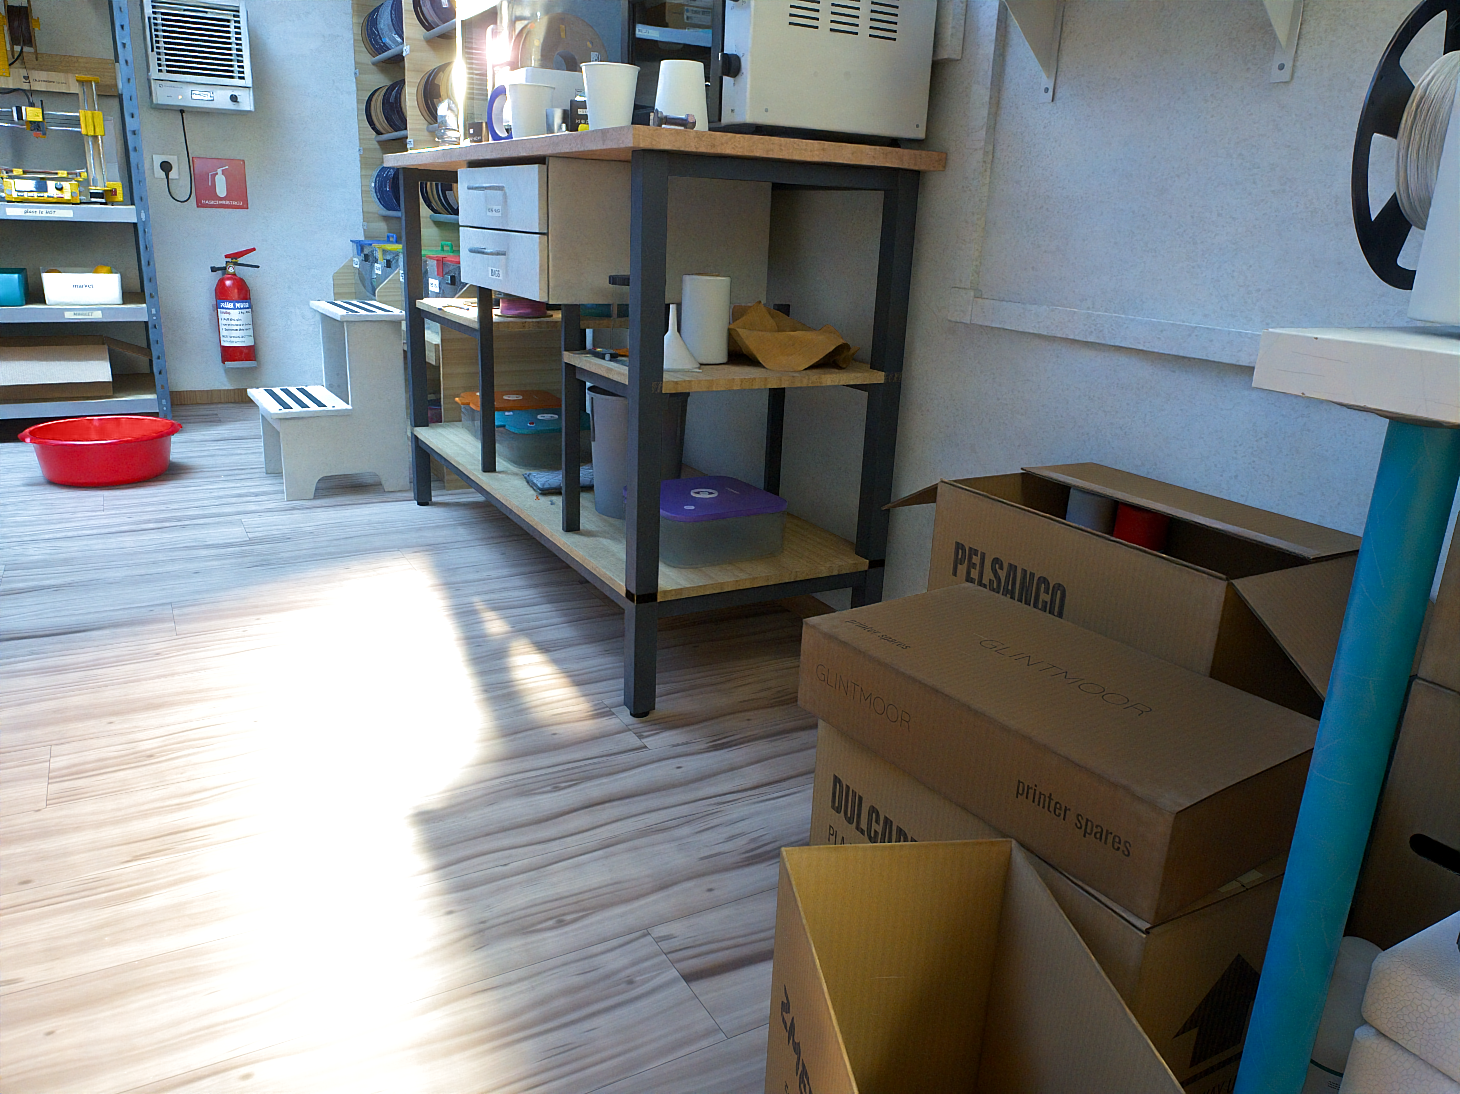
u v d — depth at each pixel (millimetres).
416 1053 1022
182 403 4104
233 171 3978
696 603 1716
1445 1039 649
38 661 1829
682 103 1502
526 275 1863
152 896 1232
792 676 1908
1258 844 871
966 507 1302
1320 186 1170
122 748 1556
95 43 3664
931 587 1378
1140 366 1405
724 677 1891
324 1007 1075
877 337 1773
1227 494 1314
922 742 986
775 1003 875
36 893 1227
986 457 1678
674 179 1882
